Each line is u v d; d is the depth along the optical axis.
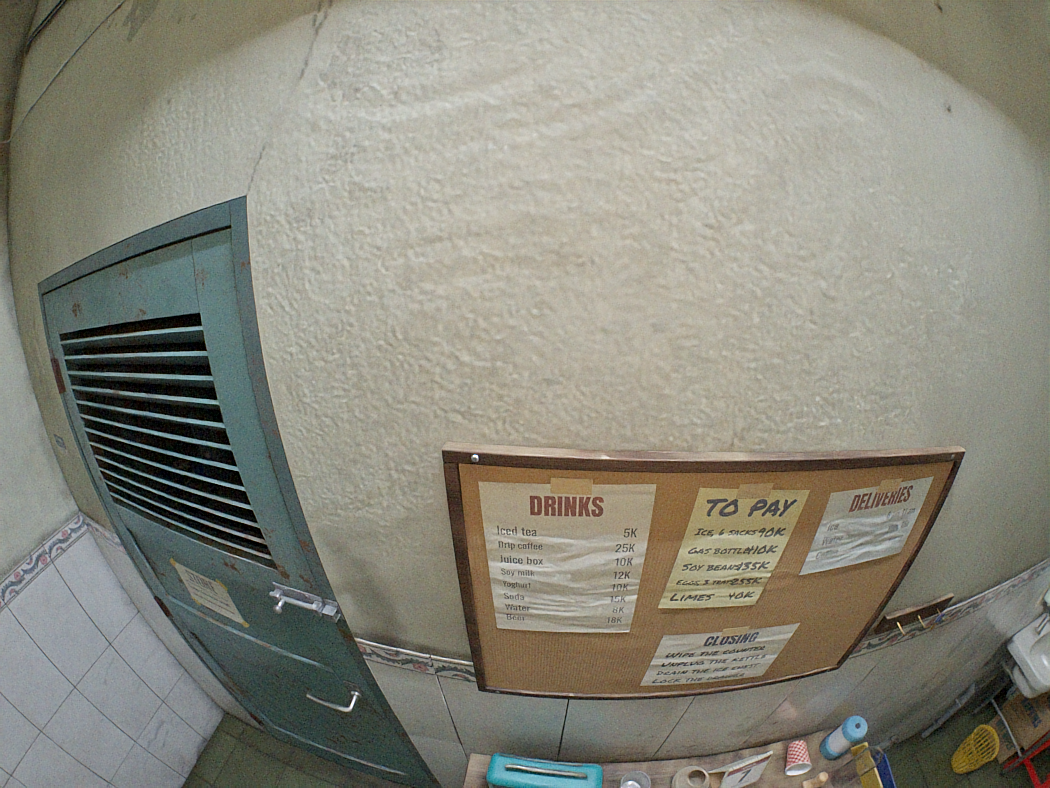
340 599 0.569
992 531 0.400
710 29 0.252
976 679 0.659
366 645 0.610
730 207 0.316
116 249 0.392
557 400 0.401
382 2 0.268
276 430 0.458
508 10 0.268
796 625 0.477
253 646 0.735
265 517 0.528
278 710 0.961
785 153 0.287
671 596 0.465
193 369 1.081
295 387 0.432
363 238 0.363
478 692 0.632
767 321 0.348
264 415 0.453
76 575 0.662
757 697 0.589
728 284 0.341
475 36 0.281
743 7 0.235
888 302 0.318
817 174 0.288
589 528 0.435
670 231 0.332
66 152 0.329
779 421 0.382
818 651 0.505
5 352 0.464
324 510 0.496
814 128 0.271
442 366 0.401
